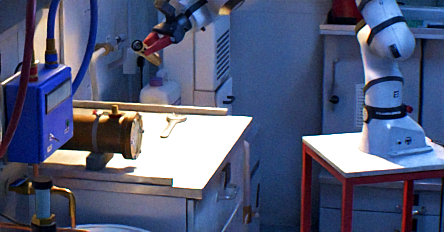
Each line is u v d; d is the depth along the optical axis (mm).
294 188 5432
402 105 3590
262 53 5354
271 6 5296
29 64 2791
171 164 3409
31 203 3383
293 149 5397
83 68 3289
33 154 2989
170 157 3472
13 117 2828
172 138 3656
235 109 5450
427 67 4903
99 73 4504
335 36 5008
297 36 5285
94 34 3265
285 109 5371
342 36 4998
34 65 2979
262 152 5449
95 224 3275
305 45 5281
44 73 3077
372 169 3462
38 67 3144
